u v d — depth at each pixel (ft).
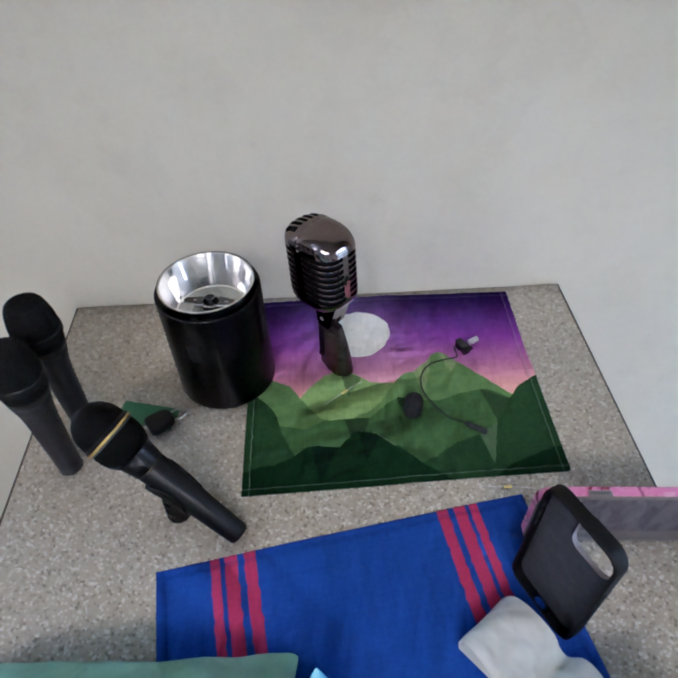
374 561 1.866
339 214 2.454
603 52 2.064
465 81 2.101
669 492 1.736
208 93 2.065
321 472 2.089
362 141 2.233
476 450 2.152
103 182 2.275
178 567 1.857
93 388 2.361
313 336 2.556
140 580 1.829
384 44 1.992
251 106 2.108
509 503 2.005
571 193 2.464
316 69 2.034
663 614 1.756
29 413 1.799
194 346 2.037
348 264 2.032
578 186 2.443
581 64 2.088
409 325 2.602
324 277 2.025
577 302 2.914
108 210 2.363
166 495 1.791
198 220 2.426
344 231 2.009
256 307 2.067
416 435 2.198
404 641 1.703
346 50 1.997
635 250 2.706
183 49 1.958
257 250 2.553
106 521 1.965
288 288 2.716
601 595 1.440
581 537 1.915
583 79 2.127
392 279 2.724
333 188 2.366
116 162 2.221
